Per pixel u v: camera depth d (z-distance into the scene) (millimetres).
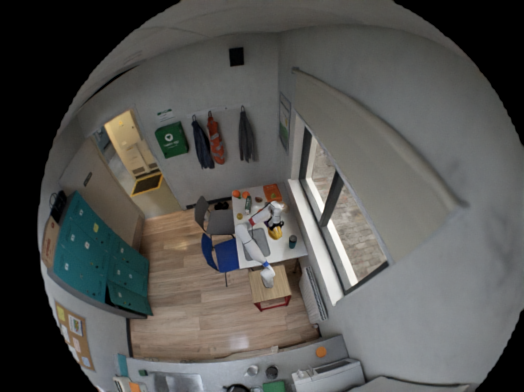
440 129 313
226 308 2169
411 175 456
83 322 865
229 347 1891
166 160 2112
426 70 255
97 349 895
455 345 304
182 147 1933
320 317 1509
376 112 534
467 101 188
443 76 214
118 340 1412
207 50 1143
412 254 525
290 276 2459
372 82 484
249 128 2007
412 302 533
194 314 2081
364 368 922
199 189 2764
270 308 2087
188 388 1036
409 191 479
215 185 2799
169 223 2858
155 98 1368
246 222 1377
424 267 473
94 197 1475
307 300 1941
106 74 287
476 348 210
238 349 1887
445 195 320
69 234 797
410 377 485
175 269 2409
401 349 579
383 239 653
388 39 296
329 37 566
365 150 646
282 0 179
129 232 2308
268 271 1384
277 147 2466
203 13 188
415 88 329
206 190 2828
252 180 2935
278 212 1349
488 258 237
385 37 300
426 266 464
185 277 2357
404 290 577
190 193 2761
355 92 600
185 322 2004
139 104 1321
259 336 1999
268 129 2227
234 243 2193
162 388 909
